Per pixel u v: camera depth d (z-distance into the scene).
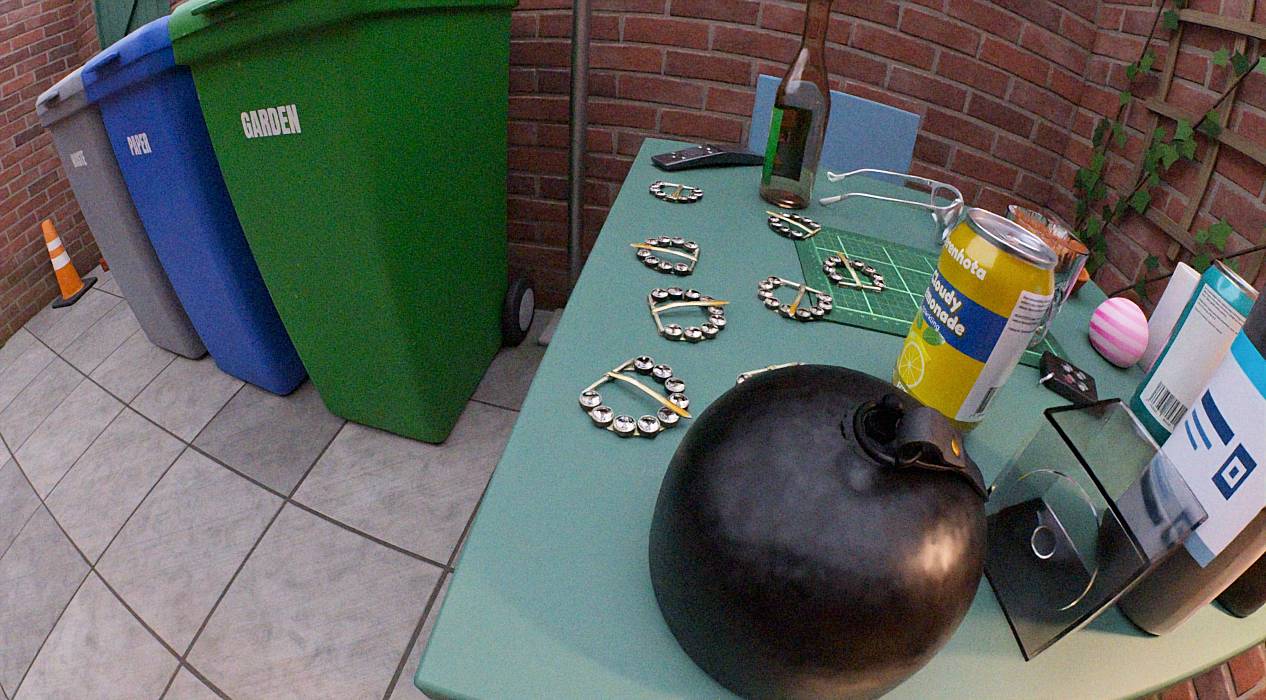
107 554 0.715
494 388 1.305
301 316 0.899
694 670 0.148
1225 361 0.104
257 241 0.780
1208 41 0.317
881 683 0.112
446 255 0.945
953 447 0.123
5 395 0.984
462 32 0.755
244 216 0.743
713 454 0.147
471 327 1.156
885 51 0.907
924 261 0.419
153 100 0.595
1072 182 0.848
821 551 0.115
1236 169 0.327
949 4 0.783
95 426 0.995
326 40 0.505
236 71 0.542
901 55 0.900
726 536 0.129
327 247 0.757
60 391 1.073
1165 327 0.283
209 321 1.044
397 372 0.945
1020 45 0.771
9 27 0.736
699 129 1.152
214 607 0.719
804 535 0.118
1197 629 0.117
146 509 0.842
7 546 0.589
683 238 0.404
